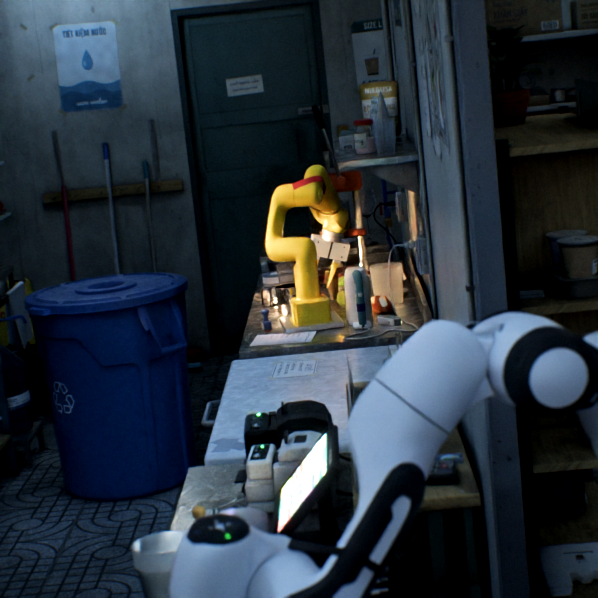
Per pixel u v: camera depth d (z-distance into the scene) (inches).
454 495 84.33
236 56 306.17
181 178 310.27
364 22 302.75
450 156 126.84
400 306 185.10
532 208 128.28
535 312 118.61
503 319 63.01
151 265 314.28
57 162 309.87
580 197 127.99
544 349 58.50
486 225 111.44
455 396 60.19
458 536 91.16
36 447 257.54
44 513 219.06
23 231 313.31
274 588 59.04
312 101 307.78
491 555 125.48
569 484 145.90
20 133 308.99
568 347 58.67
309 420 108.00
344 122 307.14
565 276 121.57
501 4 286.36
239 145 310.00
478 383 60.99
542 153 115.96
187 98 307.26
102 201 311.63
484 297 112.60
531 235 128.77
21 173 310.74
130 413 218.24
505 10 286.59
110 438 218.74
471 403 61.71
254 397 145.59
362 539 58.14
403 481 58.73
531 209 128.30
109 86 306.53
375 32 303.08
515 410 114.44
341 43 303.79
